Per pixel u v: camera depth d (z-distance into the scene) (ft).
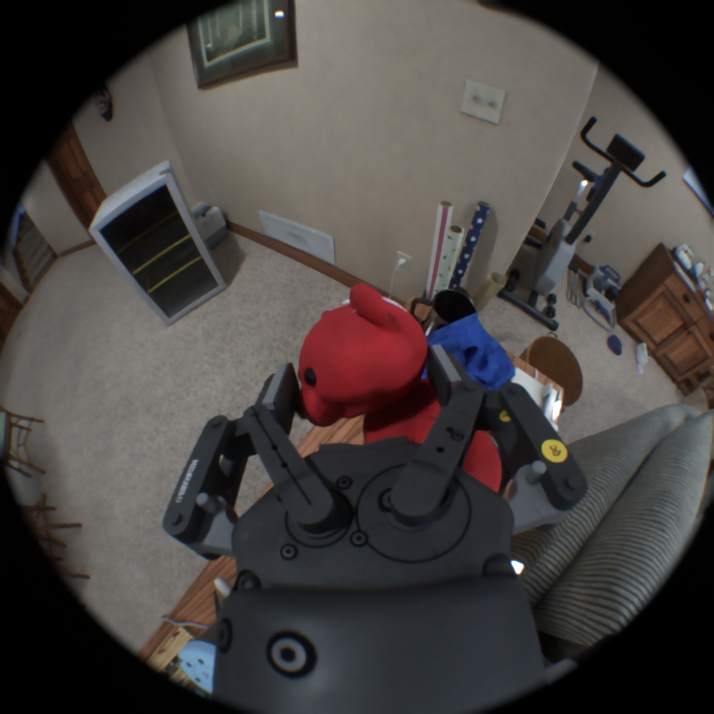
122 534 2.430
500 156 1.667
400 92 1.587
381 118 1.946
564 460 0.199
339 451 0.270
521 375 1.446
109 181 4.138
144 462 3.162
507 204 2.025
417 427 0.407
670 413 1.406
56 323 4.552
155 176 2.415
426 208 2.662
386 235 3.372
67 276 5.737
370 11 0.783
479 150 1.741
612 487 1.186
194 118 2.861
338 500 0.213
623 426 1.823
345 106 1.969
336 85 1.748
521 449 0.254
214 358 4.124
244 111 2.468
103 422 3.368
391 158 2.337
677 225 2.301
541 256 4.613
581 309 4.942
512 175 1.749
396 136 2.066
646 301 3.657
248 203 4.489
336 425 1.371
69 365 3.877
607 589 0.493
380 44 1.144
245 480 3.241
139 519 2.664
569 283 5.342
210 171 4.158
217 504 0.231
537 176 1.592
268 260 5.234
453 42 0.885
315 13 0.868
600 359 4.296
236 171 3.799
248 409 0.344
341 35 1.126
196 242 3.598
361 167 2.638
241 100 2.281
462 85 1.254
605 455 1.516
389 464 0.247
